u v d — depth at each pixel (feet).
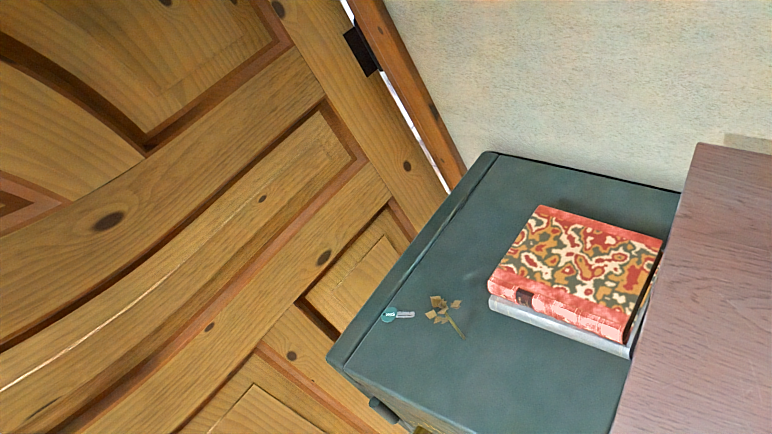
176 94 2.301
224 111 2.482
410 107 3.315
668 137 2.639
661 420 1.541
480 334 2.419
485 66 2.838
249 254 2.766
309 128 2.936
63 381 2.233
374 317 2.573
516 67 2.742
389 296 2.646
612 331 2.131
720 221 1.774
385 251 3.575
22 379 2.160
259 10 2.568
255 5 2.545
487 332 2.421
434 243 2.843
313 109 2.945
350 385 3.520
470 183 3.116
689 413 1.531
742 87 2.246
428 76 3.109
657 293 1.717
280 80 2.702
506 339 2.382
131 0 2.085
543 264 2.395
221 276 2.642
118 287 2.283
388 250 3.597
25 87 1.938
